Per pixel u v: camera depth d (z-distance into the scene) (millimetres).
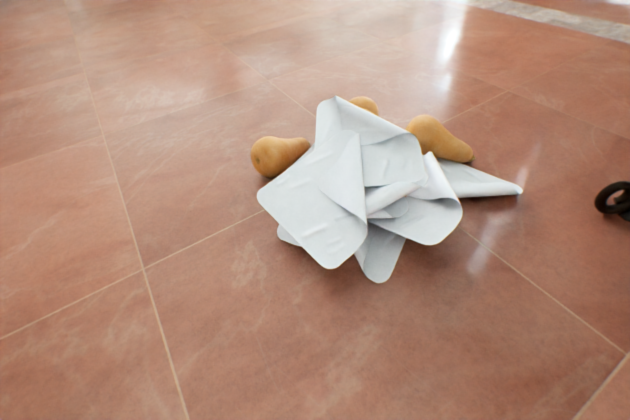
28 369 349
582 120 614
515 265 403
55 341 370
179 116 719
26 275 438
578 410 294
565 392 305
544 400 301
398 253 425
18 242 481
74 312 394
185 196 531
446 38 947
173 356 350
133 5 1451
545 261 405
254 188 534
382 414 301
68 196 549
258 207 503
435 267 408
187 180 560
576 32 919
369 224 462
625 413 291
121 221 499
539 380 313
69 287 420
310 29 1076
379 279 399
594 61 785
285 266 423
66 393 330
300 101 733
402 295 384
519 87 718
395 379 321
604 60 785
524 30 954
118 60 983
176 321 378
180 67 915
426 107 682
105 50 1053
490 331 349
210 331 367
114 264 442
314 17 1166
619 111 628
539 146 567
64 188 564
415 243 436
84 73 927
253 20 1185
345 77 806
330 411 305
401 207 427
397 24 1059
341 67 849
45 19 1372
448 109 671
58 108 782
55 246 471
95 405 321
